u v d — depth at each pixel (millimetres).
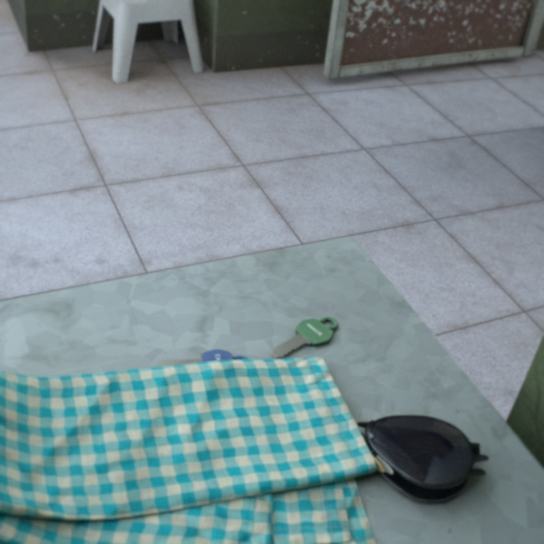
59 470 382
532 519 394
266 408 431
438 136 2450
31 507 349
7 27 2890
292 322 504
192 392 431
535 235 2040
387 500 398
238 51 2666
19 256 1771
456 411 453
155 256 1817
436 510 395
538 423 485
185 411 423
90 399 422
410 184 2189
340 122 2460
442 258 1915
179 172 2127
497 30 2916
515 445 435
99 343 472
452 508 397
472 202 2144
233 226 1943
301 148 2298
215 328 493
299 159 2244
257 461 401
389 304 527
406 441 406
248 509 380
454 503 399
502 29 2926
